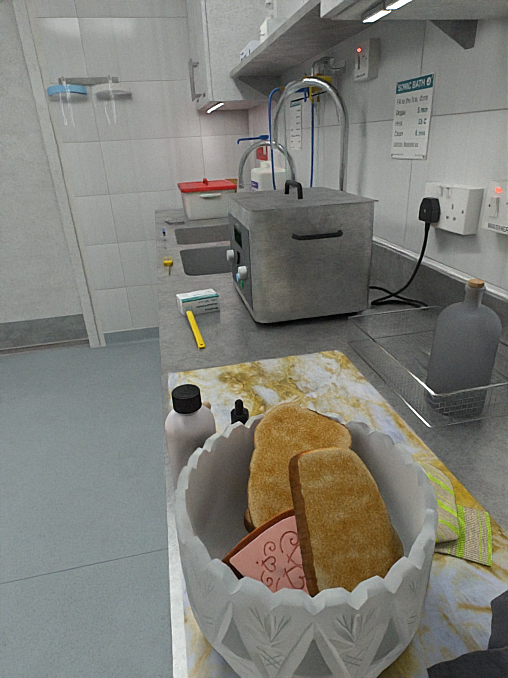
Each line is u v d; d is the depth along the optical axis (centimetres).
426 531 29.9
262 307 94.7
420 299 104.8
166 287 128.0
